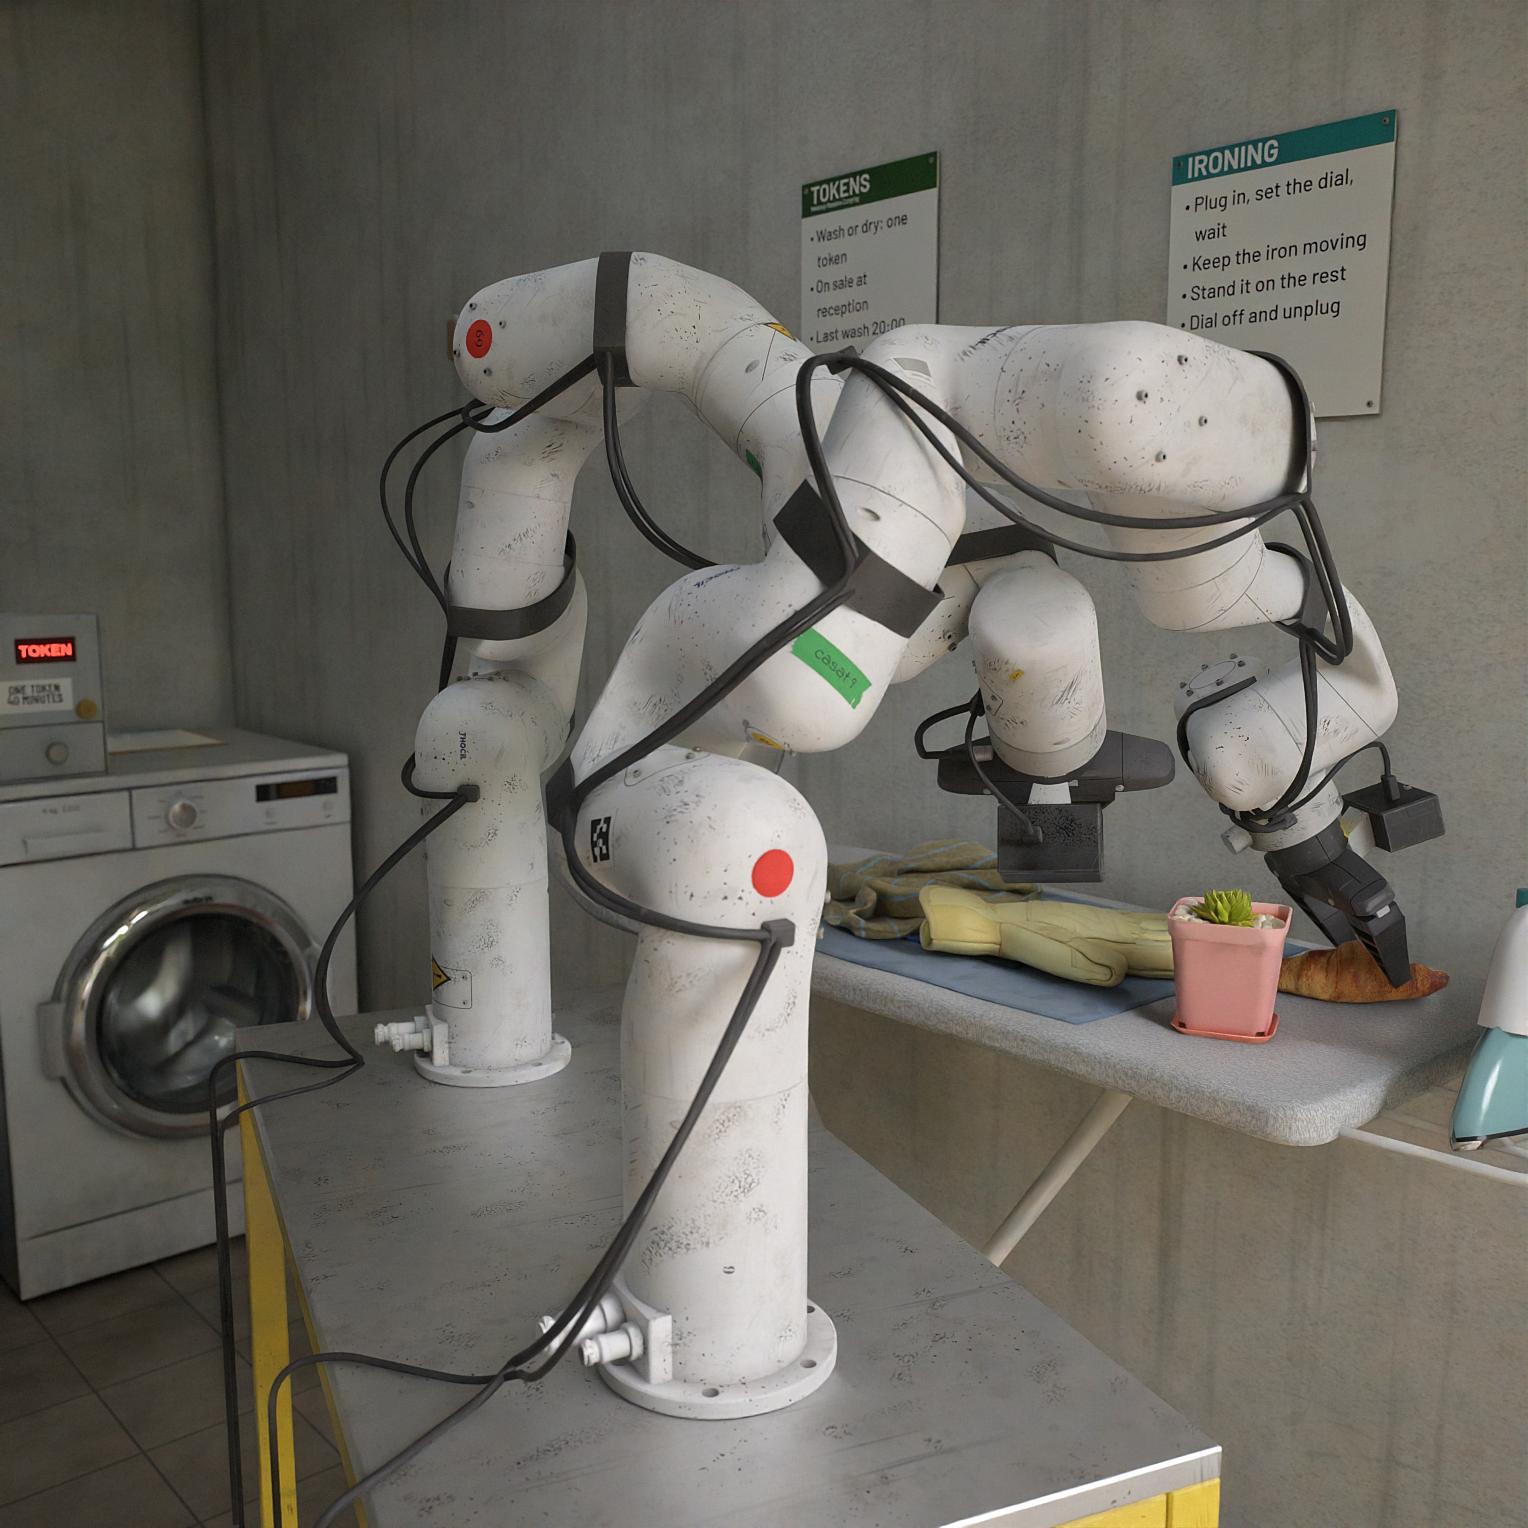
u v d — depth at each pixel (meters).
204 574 3.099
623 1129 0.771
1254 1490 1.470
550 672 1.278
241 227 2.916
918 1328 0.825
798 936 0.736
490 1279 0.880
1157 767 1.011
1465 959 1.264
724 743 0.837
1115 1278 1.572
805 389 0.730
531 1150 1.066
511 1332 0.821
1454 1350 1.304
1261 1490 1.464
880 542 0.744
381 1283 0.876
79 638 2.420
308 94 2.657
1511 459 1.198
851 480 0.751
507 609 1.153
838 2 1.691
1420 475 1.253
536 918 1.208
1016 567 0.912
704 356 1.010
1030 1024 1.108
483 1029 1.197
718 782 0.721
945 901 1.267
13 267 2.807
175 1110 2.552
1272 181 1.320
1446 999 1.165
